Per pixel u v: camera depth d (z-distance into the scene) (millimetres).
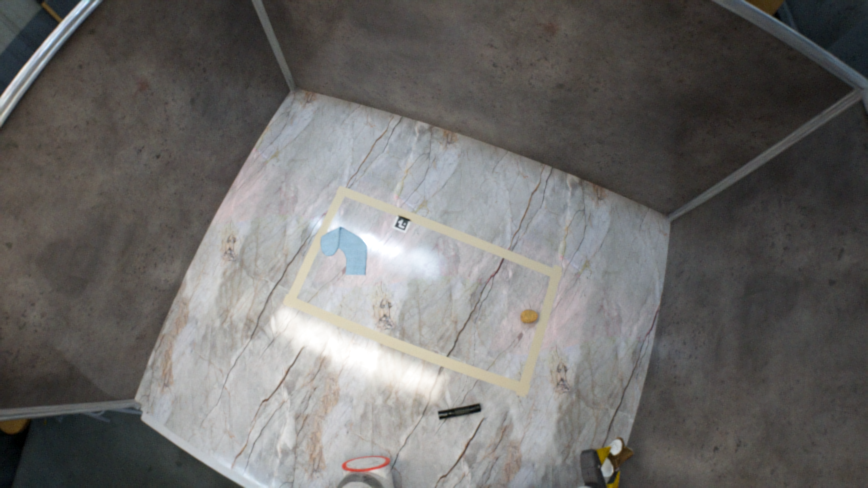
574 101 856
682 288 919
